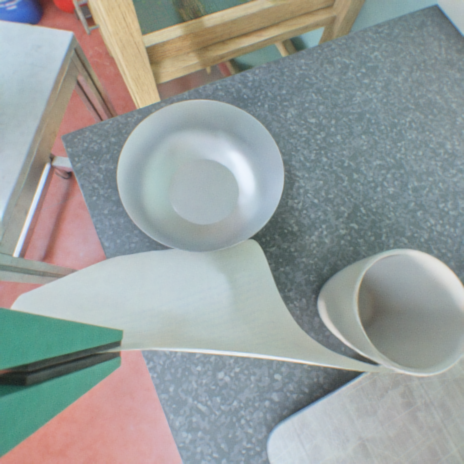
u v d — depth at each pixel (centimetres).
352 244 29.7
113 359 8.4
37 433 92.6
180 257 25.5
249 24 47.5
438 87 35.7
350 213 30.6
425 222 30.8
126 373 98.6
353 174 31.9
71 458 91.3
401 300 24.4
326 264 29.0
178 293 23.9
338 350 26.9
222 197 29.6
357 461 23.1
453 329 19.2
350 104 34.3
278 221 29.9
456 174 32.6
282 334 23.0
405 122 34.1
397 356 20.7
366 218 30.6
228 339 21.4
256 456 24.3
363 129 33.5
